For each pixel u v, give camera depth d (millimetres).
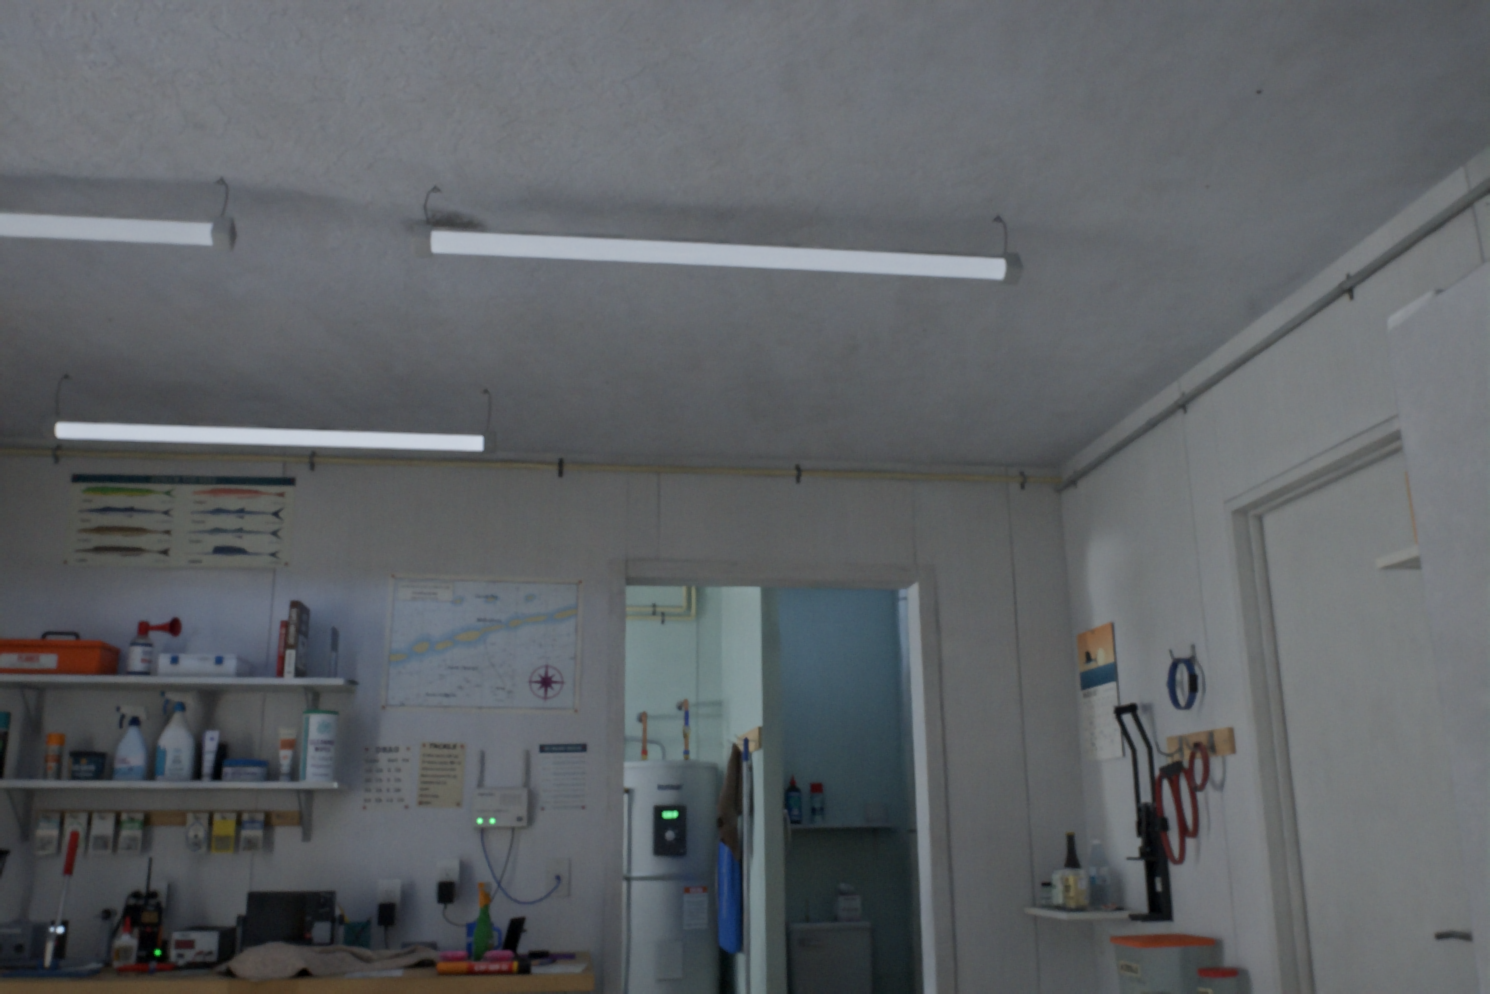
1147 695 3702
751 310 3059
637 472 4206
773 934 4856
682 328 3163
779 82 2124
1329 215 2605
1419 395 1287
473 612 4004
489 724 3922
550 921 3796
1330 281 2838
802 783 6313
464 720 3915
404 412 3758
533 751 3920
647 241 2449
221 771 3700
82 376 3419
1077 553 4249
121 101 2135
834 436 4047
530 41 2001
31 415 3728
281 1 1887
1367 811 2772
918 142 2316
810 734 6383
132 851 3633
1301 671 3049
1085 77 2116
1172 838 3518
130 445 3985
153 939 3463
